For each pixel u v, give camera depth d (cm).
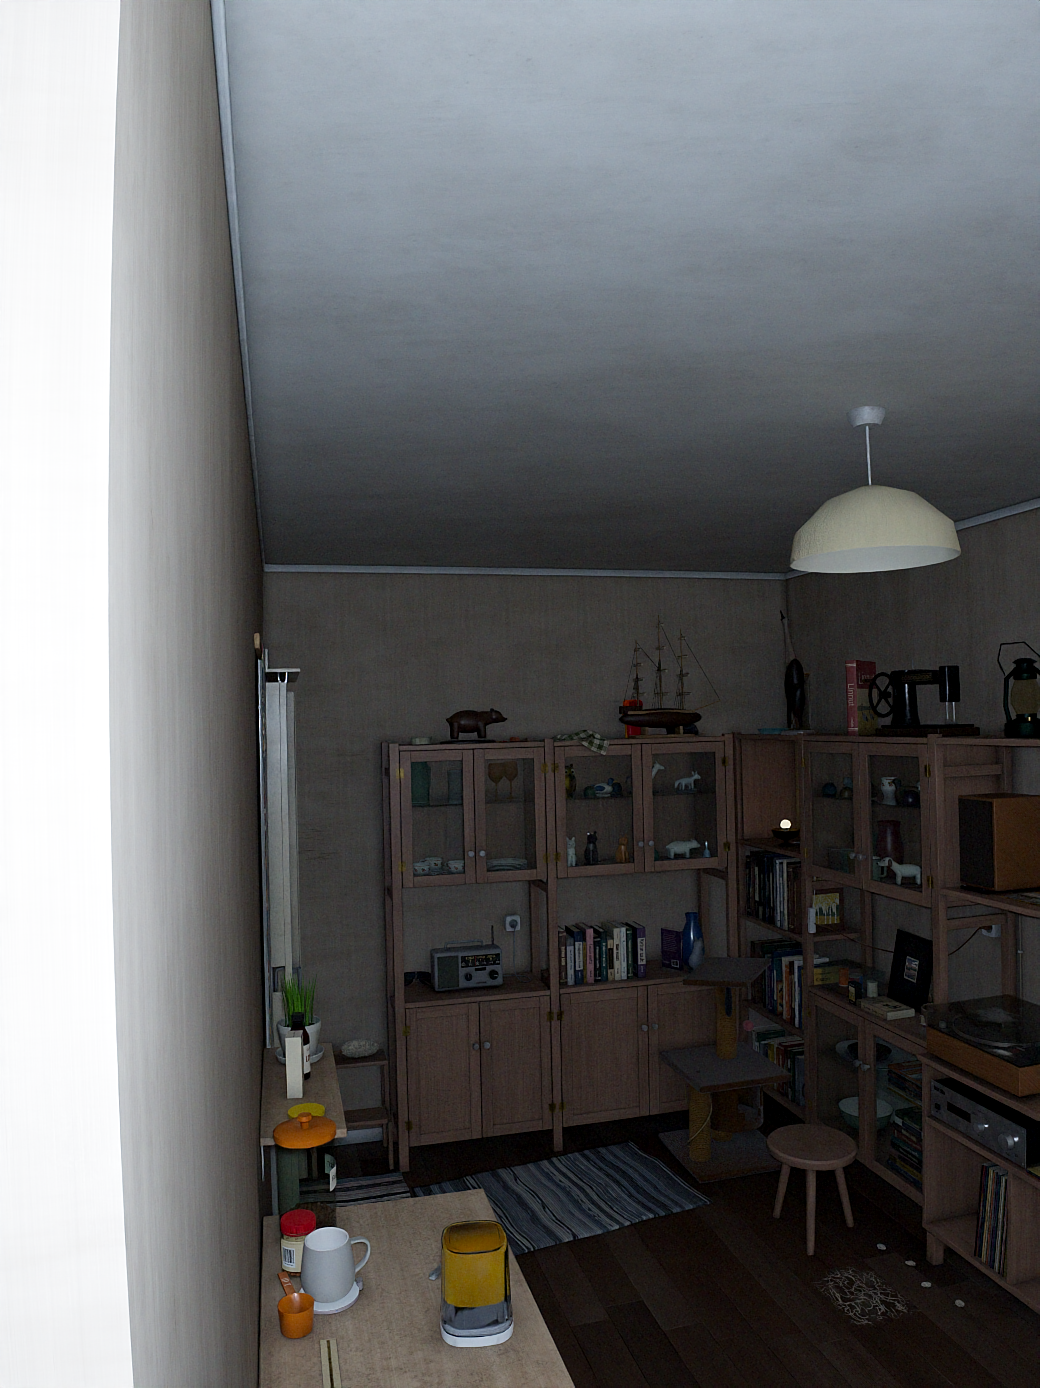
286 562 402.0
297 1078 209.8
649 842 405.3
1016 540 316.3
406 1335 145.5
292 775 372.1
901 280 148.5
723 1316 276.8
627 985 403.5
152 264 46.6
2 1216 32.7
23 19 34.3
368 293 150.6
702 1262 306.6
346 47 93.4
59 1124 33.3
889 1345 258.7
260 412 207.3
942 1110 298.4
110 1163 33.7
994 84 99.6
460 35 92.2
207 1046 73.5
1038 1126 264.9
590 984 401.9
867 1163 347.9
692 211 127.4
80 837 33.9
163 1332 42.1
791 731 413.5
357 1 87.0
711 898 450.0
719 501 305.7
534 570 433.3
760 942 440.6
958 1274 291.3
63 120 34.6
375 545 368.9
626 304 157.0
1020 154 112.9
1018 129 107.8
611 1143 399.6
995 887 293.5
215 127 93.3
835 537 201.9
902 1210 333.5
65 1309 33.0
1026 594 312.4
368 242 134.1
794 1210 337.8
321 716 408.9
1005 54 94.6
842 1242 314.6
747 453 249.5
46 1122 33.2
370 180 118.1
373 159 113.5
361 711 413.2
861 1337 263.1
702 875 444.8
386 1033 410.5
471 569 426.2
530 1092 392.1
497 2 87.7
